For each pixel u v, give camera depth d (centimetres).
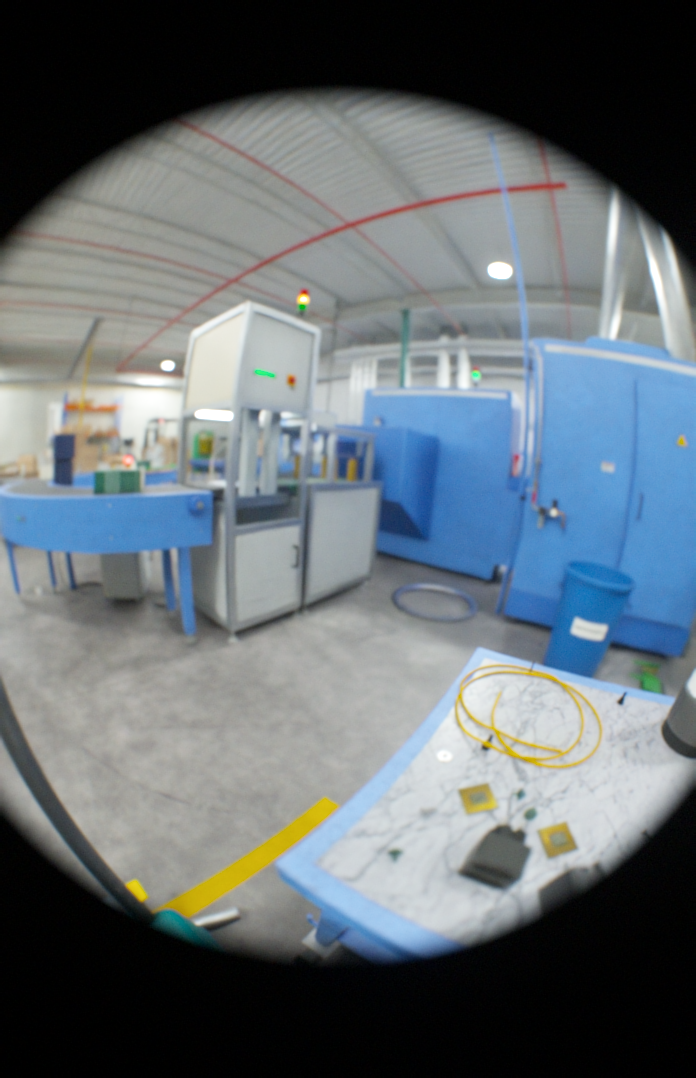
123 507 137.8
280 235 434.6
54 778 59.6
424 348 851.1
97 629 164.9
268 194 306.2
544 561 205.1
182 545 161.1
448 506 330.0
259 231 416.8
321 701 142.4
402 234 411.6
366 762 105.2
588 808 17.0
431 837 18.6
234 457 163.8
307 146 207.5
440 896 12.3
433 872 14.8
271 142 197.5
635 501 154.3
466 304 574.0
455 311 709.8
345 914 11.6
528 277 446.4
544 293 463.1
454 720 35.2
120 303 621.8
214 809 73.9
